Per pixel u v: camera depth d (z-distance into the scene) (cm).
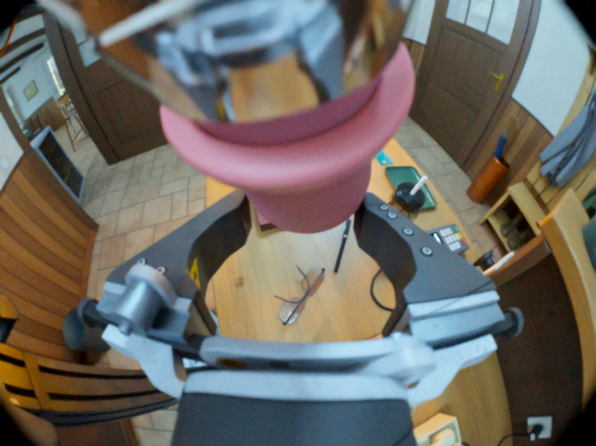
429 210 53.5
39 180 71.2
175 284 6.2
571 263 10.3
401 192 37.3
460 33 109.7
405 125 219.0
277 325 38.0
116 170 178.3
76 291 94.3
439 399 26.8
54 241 82.8
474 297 5.3
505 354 26.9
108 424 42.9
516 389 19.9
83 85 103.5
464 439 18.8
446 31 122.9
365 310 39.4
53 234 82.8
